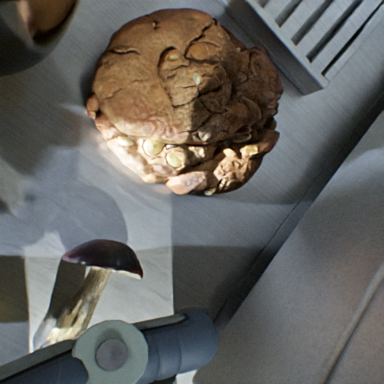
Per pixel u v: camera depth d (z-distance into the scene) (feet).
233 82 0.653
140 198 0.664
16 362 0.236
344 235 0.623
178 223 0.693
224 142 0.682
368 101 0.906
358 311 0.508
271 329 0.582
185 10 0.640
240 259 0.746
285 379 0.507
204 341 0.278
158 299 0.672
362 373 0.447
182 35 0.613
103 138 0.640
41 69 0.605
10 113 0.584
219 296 0.723
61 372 0.235
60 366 0.237
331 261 0.600
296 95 0.819
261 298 0.646
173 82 0.594
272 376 0.523
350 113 0.882
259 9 0.718
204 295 0.710
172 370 0.269
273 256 0.780
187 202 0.702
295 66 0.772
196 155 0.647
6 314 0.574
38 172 0.596
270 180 0.784
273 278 0.663
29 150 0.592
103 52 0.600
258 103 0.675
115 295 0.640
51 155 0.605
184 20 0.624
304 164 0.823
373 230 0.590
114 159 0.647
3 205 0.575
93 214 0.629
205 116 0.624
